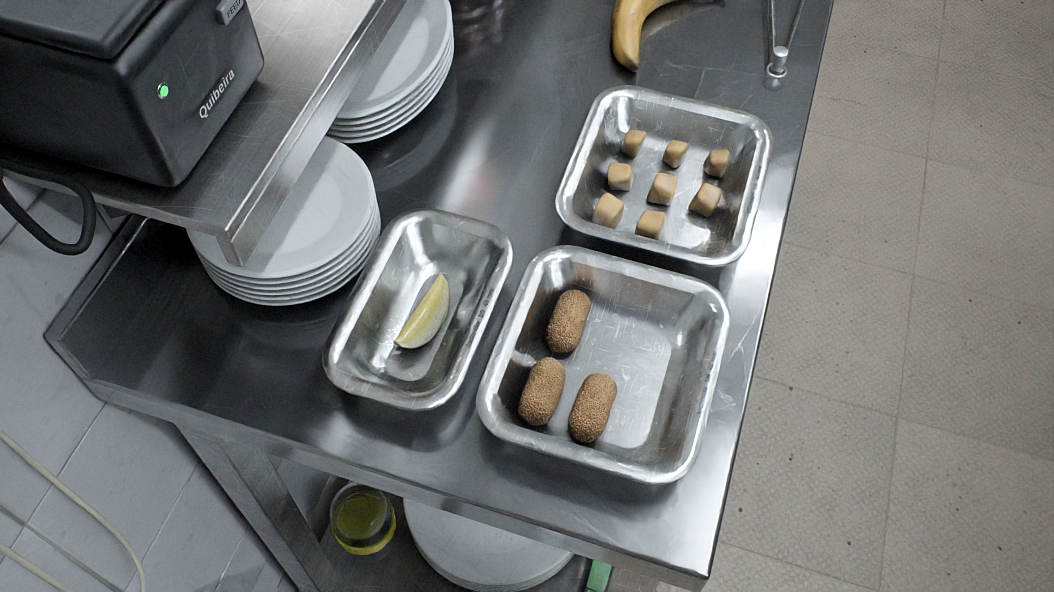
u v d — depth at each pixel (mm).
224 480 900
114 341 699
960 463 1597
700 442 619
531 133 831
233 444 834
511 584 1203
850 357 1713
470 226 721
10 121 535
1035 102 2090
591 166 775
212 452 832
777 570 1490
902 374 1695
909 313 1770
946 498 1561
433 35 839
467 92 859
